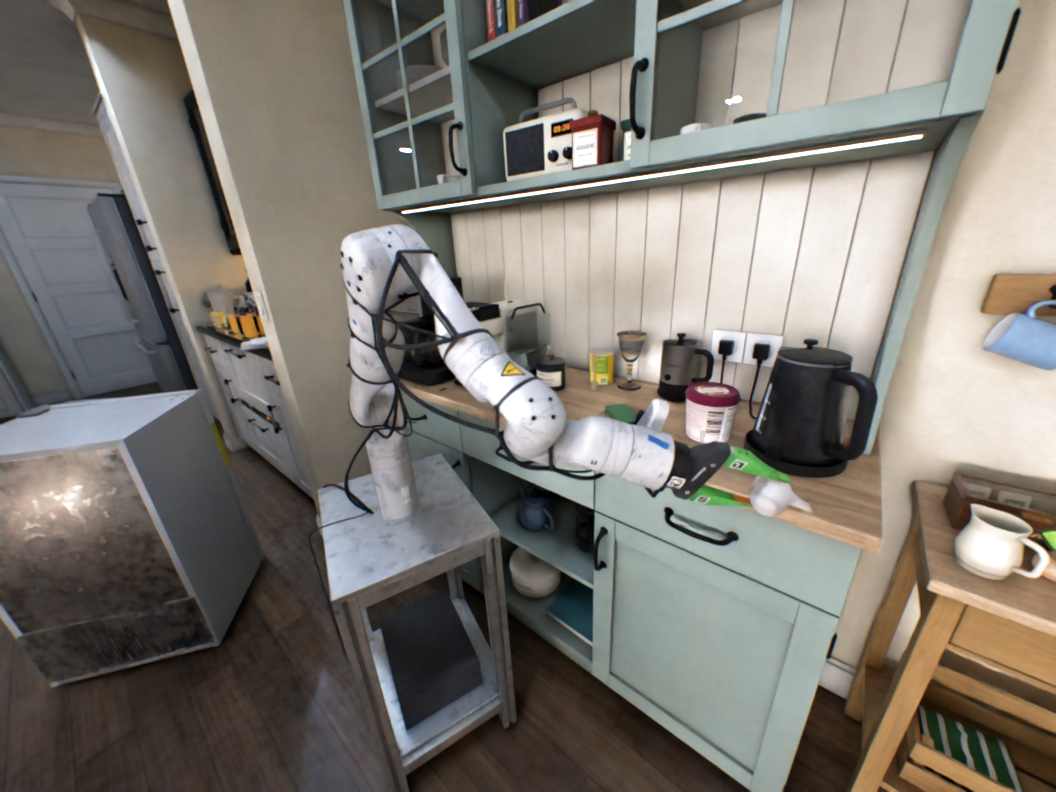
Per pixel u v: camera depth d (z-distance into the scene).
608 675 1.137
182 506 1.313
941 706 0.955
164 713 1.215
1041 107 0.668
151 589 1.271
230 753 1.110
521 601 1.421
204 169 2.415
